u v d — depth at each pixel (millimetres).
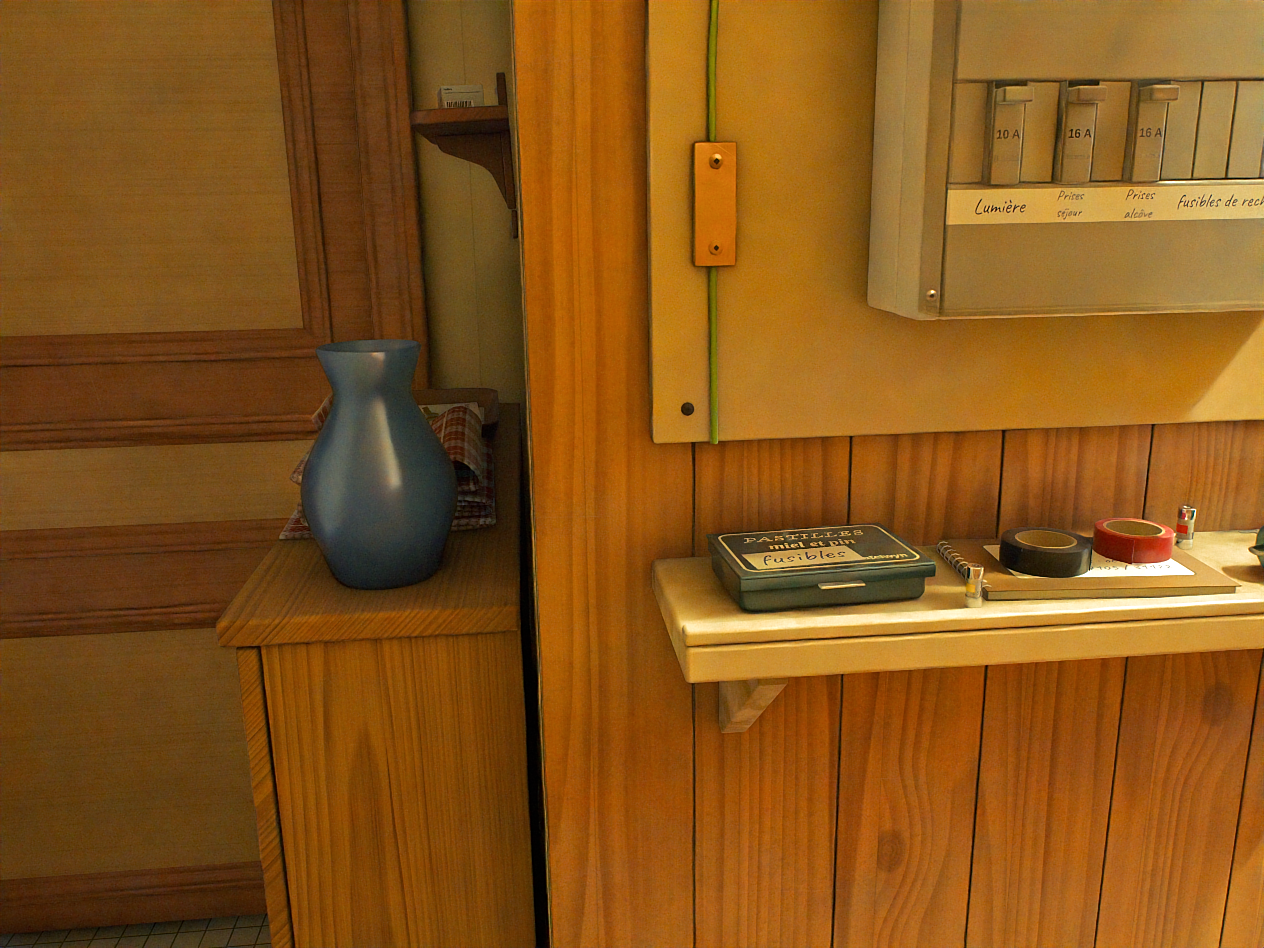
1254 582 566
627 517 614
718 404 587
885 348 589
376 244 1500
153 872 1870
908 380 595
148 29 1531
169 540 1712
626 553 620
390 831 743
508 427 1293
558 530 612
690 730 654
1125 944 730
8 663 1750
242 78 1560
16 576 1705
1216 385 615
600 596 625
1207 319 604
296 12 1532
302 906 751
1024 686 670
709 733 655
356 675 711
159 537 1710
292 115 1572
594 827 664
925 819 688
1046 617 510
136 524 1713
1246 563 596
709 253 557
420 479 715
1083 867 710
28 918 1862
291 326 1658
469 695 723
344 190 1606
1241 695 688
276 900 750
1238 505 653
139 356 1633
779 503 621
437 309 1543
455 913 765
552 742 646
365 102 1451
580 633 630
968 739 675
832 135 556
